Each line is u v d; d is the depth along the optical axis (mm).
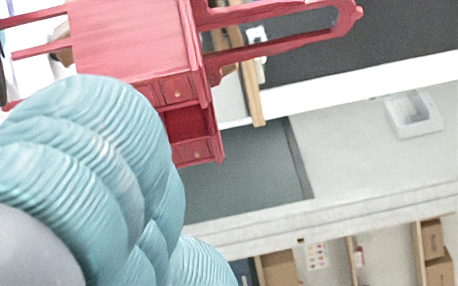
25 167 64
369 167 5060
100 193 66
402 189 4795
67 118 69
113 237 66
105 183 67
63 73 510
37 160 65
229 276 105
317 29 416
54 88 71
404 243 7499
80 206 64
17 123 69
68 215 63
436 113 5249
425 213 4856
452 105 5450
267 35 412
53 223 63
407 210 4825
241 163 5339
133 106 71
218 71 435
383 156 5126
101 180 67
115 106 70
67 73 527
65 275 61
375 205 4812
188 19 355
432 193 4811
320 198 4865
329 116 5607
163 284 100
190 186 5232
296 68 3057
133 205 68
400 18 3014
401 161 5051
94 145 67
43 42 473
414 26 3029
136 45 355
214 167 5356
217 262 104
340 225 4828
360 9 404
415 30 3035
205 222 4873
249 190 5089
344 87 3077
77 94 70
